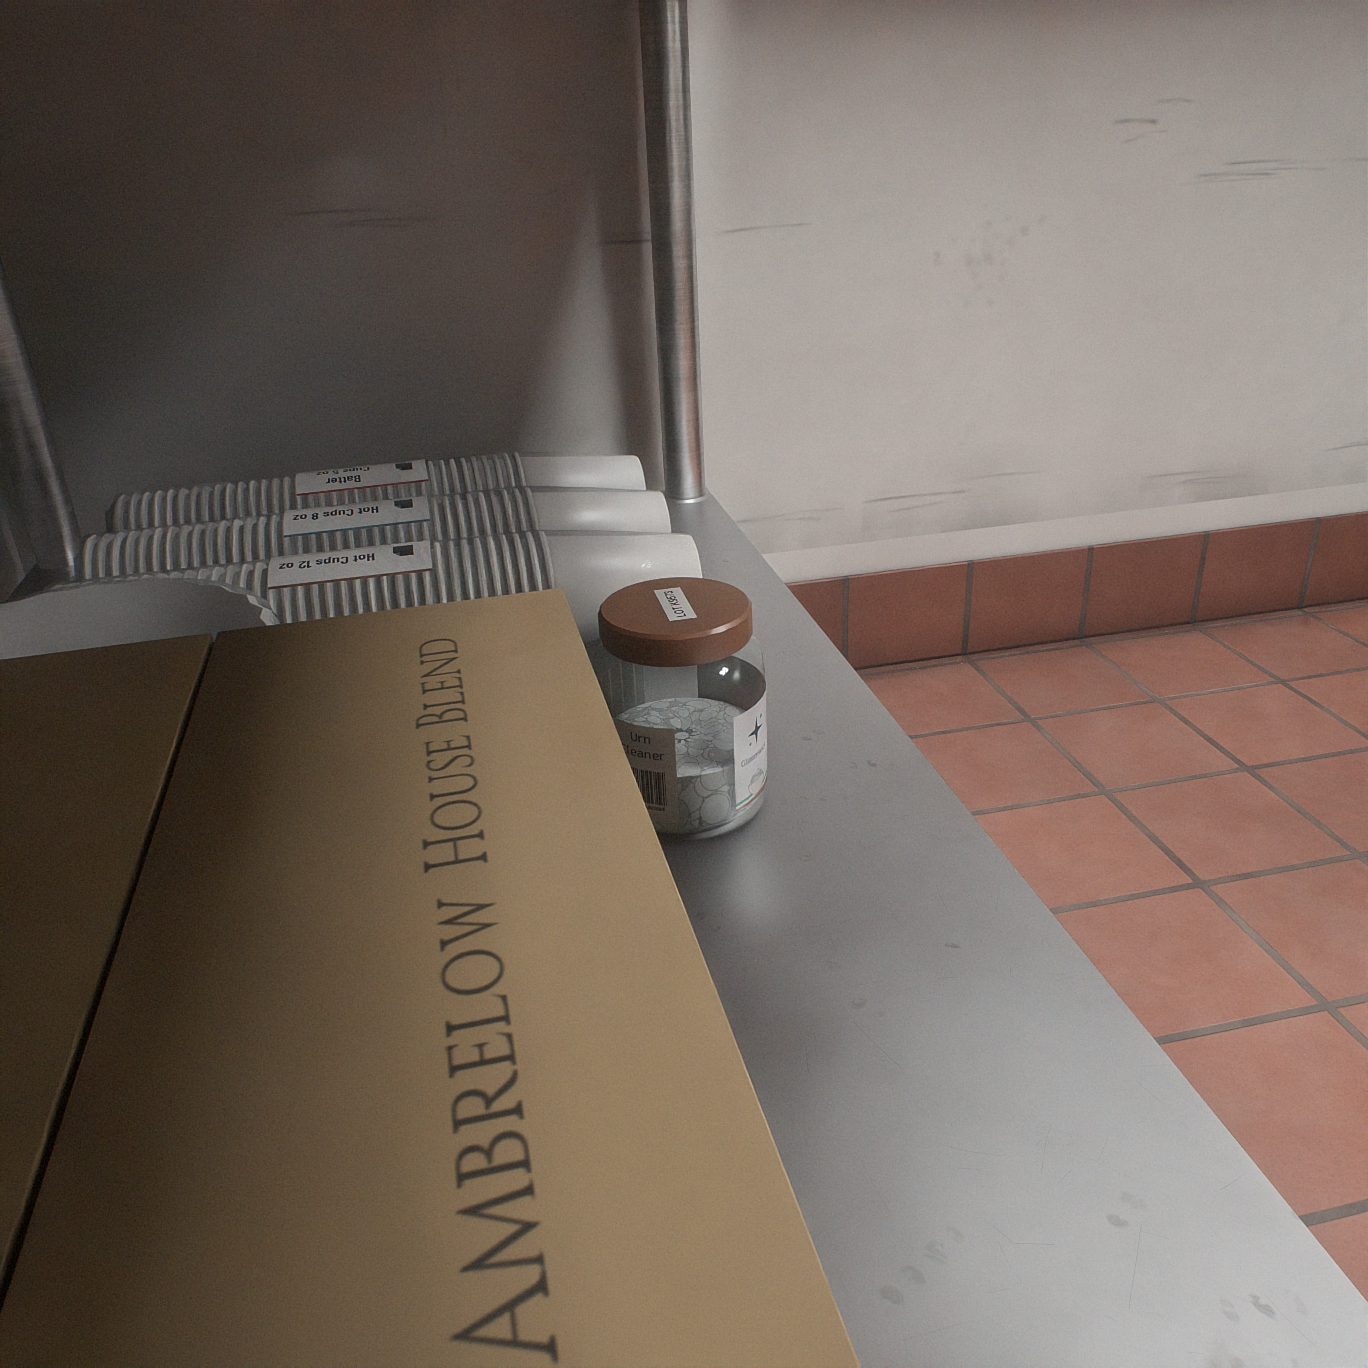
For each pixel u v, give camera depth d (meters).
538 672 0.370
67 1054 0.226
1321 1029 0.822
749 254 1.143
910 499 1.295
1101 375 1.280
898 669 1.365
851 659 1.360
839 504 1.279
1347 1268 0.658
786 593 0.912
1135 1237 0.391
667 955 0.244
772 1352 0.166
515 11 1.012
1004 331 1.234
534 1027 0.227
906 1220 0.401
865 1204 0.407
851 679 0.773
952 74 1.111
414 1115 0.208
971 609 1.365
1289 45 1.168
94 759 0.332
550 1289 0.176
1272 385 1.330
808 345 1.195
